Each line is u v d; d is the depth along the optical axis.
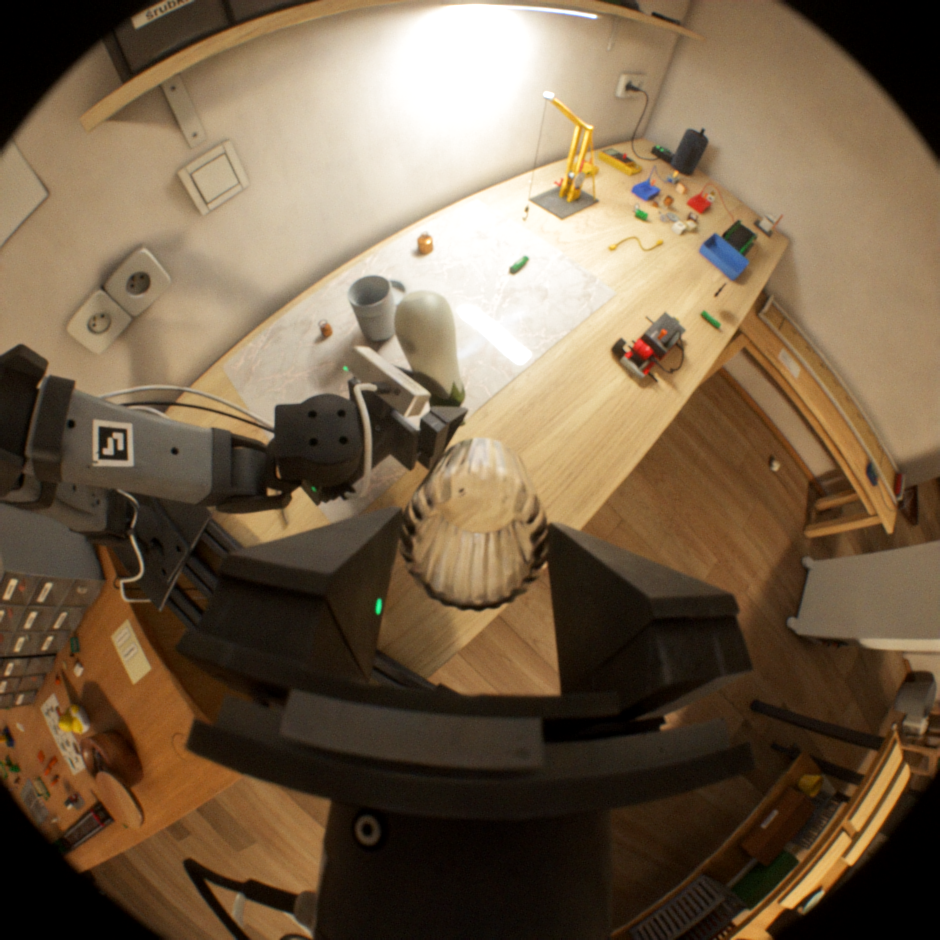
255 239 0.455
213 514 0.480
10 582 0.237
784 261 0.853
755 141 0.613
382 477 0.504
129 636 0.426
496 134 0.591
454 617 0.454
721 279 0.657
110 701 0.382
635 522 1.258
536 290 0.608
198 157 0.276
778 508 1.283
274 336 0.570
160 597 0.404
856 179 0.418
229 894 0.656
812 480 1.302
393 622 0.449
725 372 1.427
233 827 0.826
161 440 0.219
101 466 0.168
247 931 0.550
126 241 0.284
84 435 0.157
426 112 0.452
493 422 0.532
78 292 0.267
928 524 1.259
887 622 0.630
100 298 0.297
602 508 1.270
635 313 0.605
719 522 1.262
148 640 0.432
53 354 0.282
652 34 0.441
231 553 0.065
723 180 0.820
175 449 0.232
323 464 0.248
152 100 0.163
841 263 0.661
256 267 0.499
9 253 0.138
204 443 0.255
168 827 0.755
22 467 0.108
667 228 0.698
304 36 0.215
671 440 1.356
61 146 0.112
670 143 0.855
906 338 0.571
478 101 0.485
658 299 0.620
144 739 0.370
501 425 0.531
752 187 0.754
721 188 0.812
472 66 0.400
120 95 0.082
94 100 0.103
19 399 0.112
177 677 0.433
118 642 0.420
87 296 0.284
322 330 0.552
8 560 0.238
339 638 0.072
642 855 0.836
